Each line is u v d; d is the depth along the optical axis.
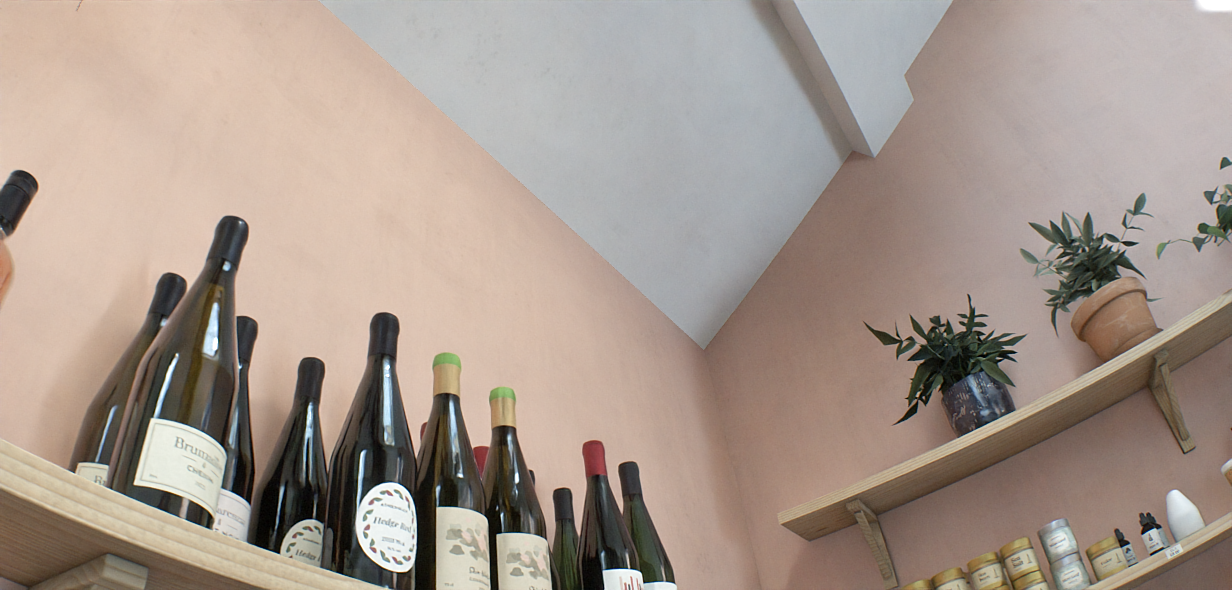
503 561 0.657
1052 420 1.308
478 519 0.630
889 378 1.744
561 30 1.538
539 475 1.118
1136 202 1.361
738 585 1.548
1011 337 1.573
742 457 1.901
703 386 2.016
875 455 1.658
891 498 1.491
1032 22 1.975
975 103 1.986
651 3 1.627
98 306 0.619
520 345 1.274
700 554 1.462
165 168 0.774
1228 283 1.230
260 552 0.416
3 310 0.527
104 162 0.699
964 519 1.425
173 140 0.804
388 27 1.345
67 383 0.554
